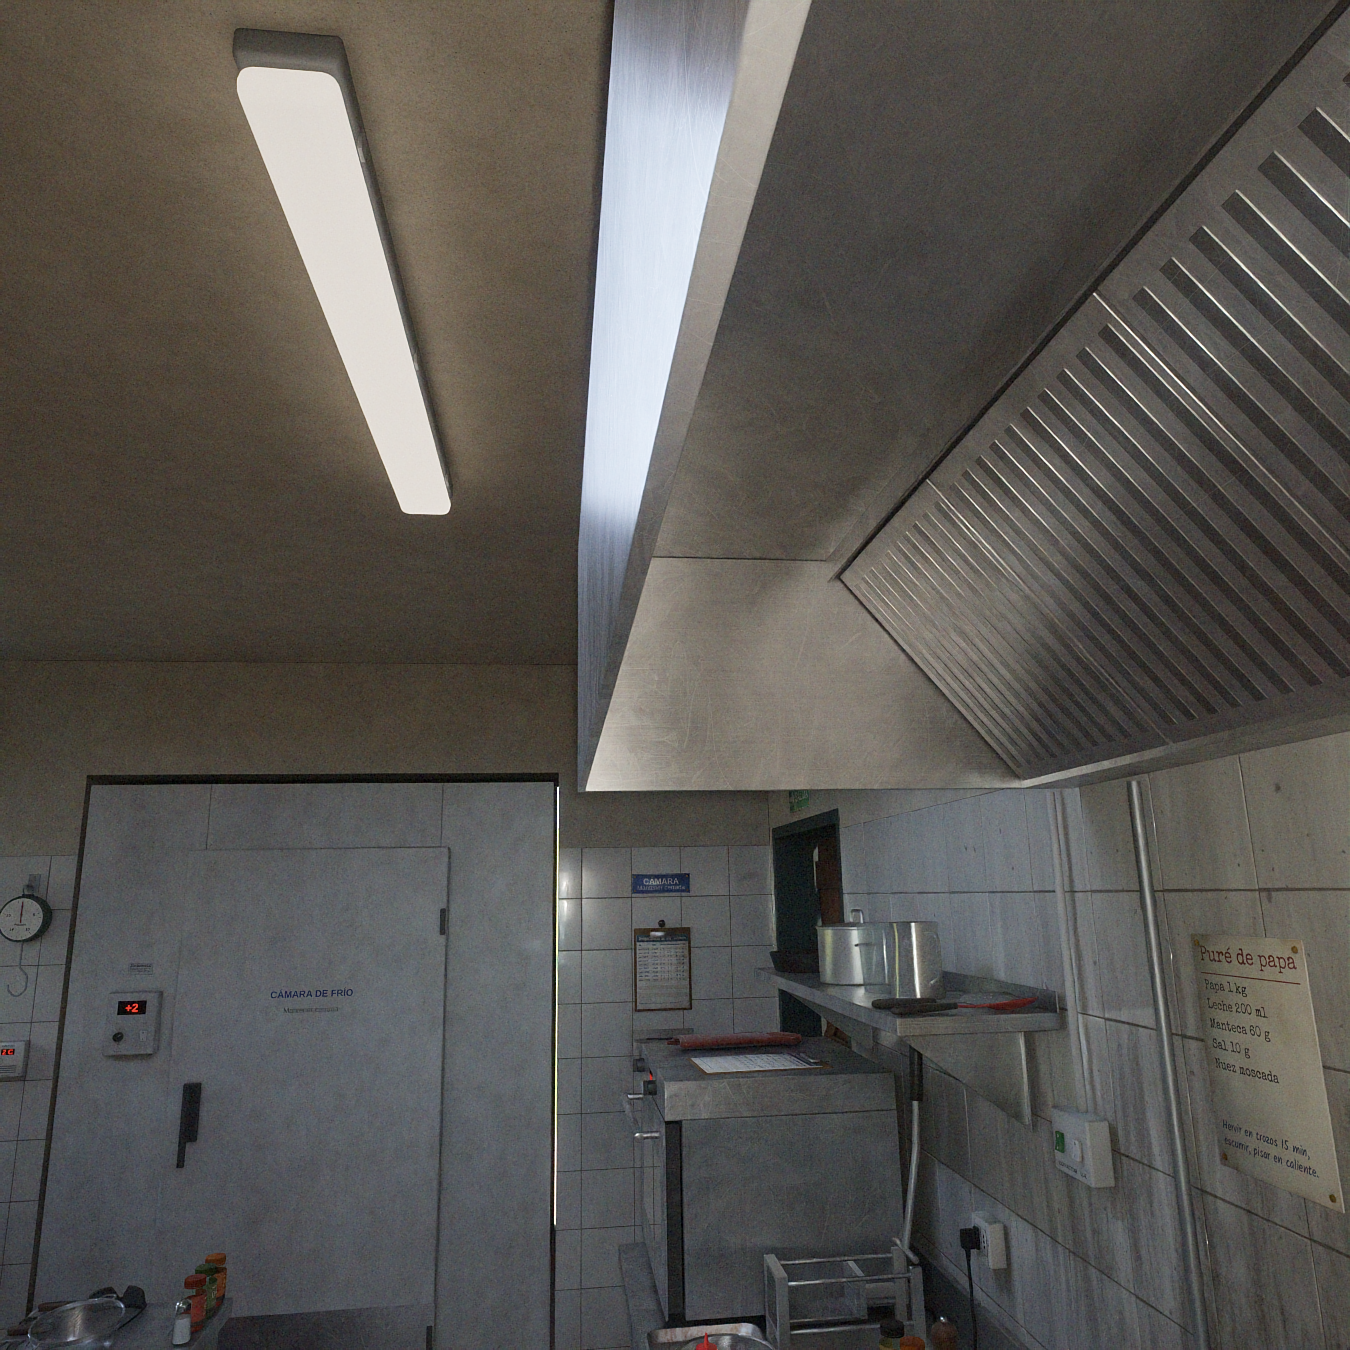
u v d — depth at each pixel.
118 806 3.834
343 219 1.293
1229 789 1.308
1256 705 1.088
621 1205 3.737
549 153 1.303
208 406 1.948
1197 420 0.899
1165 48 0.677
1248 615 1.007
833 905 3.792
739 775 1.609
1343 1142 1.115
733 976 3.976
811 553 1.675
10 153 1.284
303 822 3.905
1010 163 0.782
